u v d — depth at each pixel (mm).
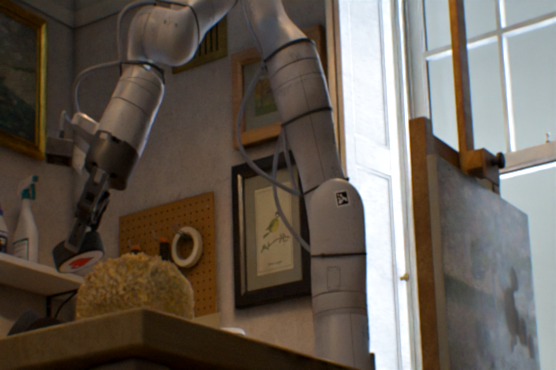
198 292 4099
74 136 4575
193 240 4149
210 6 1957
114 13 4567
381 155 3710
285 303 3926
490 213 2627
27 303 4236
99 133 1836
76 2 4695
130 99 1846
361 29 3761
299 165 2077
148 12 1901
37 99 4399
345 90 3630
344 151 3584
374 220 3635
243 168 4061
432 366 2399
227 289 4062
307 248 2041
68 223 4483
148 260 1269
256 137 4055
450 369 2326
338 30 3672
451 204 2451
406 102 3943
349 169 3575
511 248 2705
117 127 1830
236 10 4251
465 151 2638
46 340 1202
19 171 4301
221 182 4155
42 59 4447
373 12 3827
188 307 1298
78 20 4652
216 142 4197
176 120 4314
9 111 4279
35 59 4436
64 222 4465
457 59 2688
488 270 2568
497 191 2802
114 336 1155
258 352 1300
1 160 4232
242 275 3991
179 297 1282
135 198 4355
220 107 4215
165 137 4328
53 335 1198
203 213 4146
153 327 1151
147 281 1250
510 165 3714
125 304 1248
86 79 4593
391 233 3684
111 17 4578
